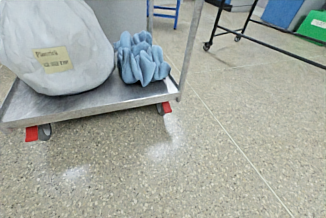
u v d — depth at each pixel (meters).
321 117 0.821
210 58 1.228
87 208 0.456
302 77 1.116
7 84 0.827
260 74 1.103
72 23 0.393
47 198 0.467
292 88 1.002
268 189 0.534
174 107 0.793
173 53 1.244
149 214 0.457
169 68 0.585
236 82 1.005
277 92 0.957
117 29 1.099
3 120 0.454
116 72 0.680
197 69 1.089
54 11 0.380
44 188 0.486
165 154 0.600
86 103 0.529
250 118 0.776
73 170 0.532
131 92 0.589
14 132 0.621
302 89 1.002
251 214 0.476
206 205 0.485
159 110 0.719
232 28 1.848
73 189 0.490
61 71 0.459
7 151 0.563
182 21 1.906
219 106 0.824
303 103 0.897
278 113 0.819
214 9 2.528
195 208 0.477
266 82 1.032
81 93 0.564
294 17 1.721
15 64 0.405
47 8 0.377
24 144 0.587
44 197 0.468
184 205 0.480
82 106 0.518
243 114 0.793
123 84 0.621
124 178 0.525
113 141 0.625
